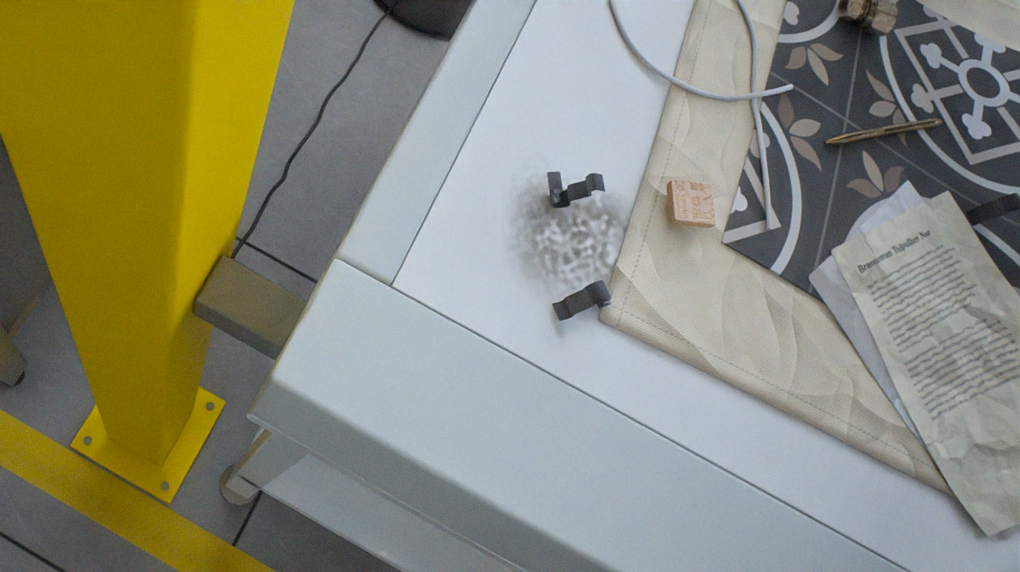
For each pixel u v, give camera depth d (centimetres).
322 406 49.3
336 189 155.1
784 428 52.0
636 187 57.3
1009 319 56.5
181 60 26.3
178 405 98.2
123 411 99.9
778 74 62.1
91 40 28.0
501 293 53.2
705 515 49.3
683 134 59.0
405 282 52.8
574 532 48.1
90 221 44.6
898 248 57.6
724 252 56.0
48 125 36.2
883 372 53.9
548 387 51.2
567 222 55.5
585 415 50.8
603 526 48.4
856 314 55.2
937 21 67.2
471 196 55.6
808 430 52.1
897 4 67.2
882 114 62.2
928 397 53.5
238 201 53.7
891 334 54.9
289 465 86.9
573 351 52.3
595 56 61.0
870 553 49.4
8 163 125.9
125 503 130.8
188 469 132.8
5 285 119.0
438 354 51.2
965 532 50.6
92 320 65.4
